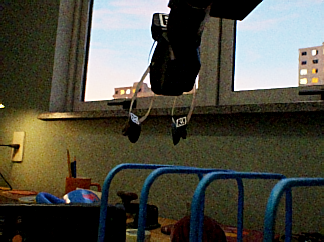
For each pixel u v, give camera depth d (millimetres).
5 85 1442
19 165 1304
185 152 875
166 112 891
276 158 738
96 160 1062
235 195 781
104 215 309
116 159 1013
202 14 340
